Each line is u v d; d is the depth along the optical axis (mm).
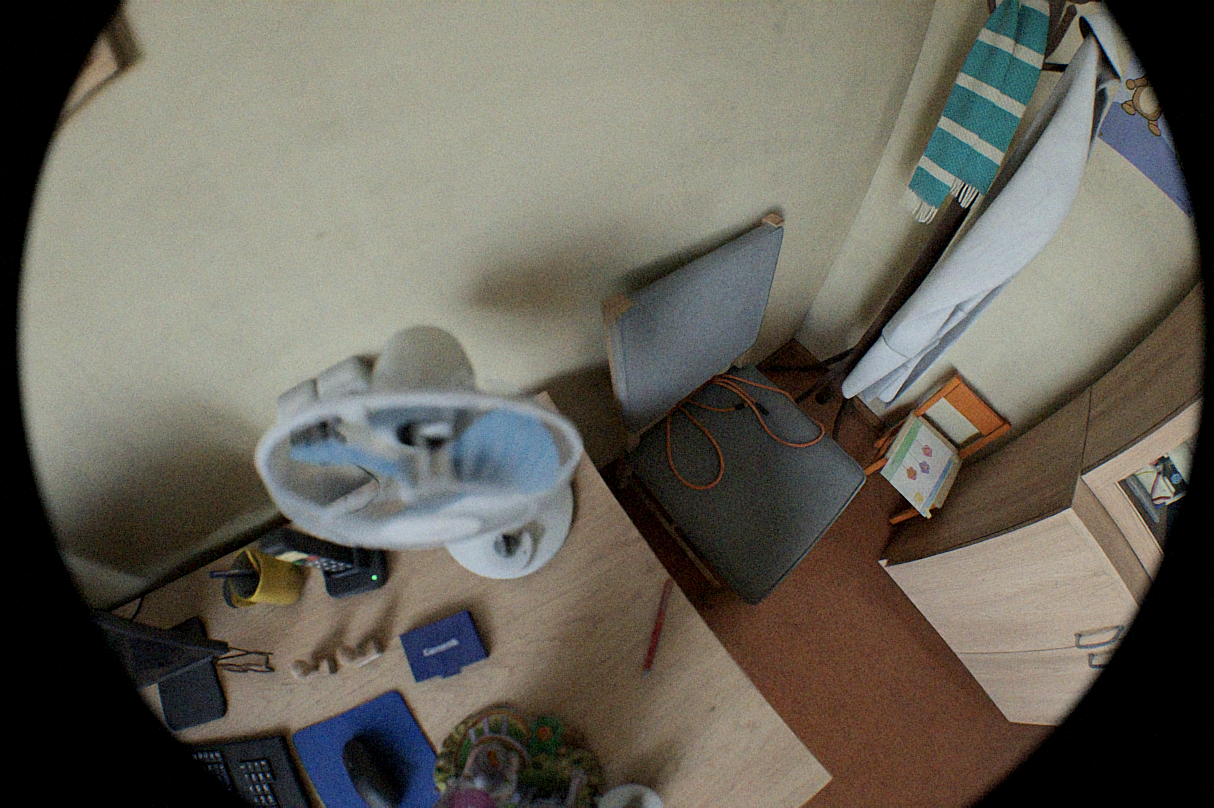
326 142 241
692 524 721
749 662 844
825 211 887
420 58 242
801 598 954
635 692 343
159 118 134
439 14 224
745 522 714
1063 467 452
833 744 628
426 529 235
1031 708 371
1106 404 408
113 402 200
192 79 137
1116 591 233
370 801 192
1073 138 253
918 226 879
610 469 1262
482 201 373
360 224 308
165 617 289
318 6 166
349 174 272
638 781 265
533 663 367
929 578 740
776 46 424
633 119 404
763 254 657
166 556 340
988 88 355
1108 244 404
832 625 882
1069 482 400
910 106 729
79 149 90
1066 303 549
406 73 244
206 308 246
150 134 135
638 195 496
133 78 101
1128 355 393
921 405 1022
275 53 170
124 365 199
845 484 748
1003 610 510
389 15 203
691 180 532
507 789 206
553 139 369
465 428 315
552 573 444
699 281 579
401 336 313
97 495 207
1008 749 390
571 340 638
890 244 989
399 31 216
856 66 542
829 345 1405
